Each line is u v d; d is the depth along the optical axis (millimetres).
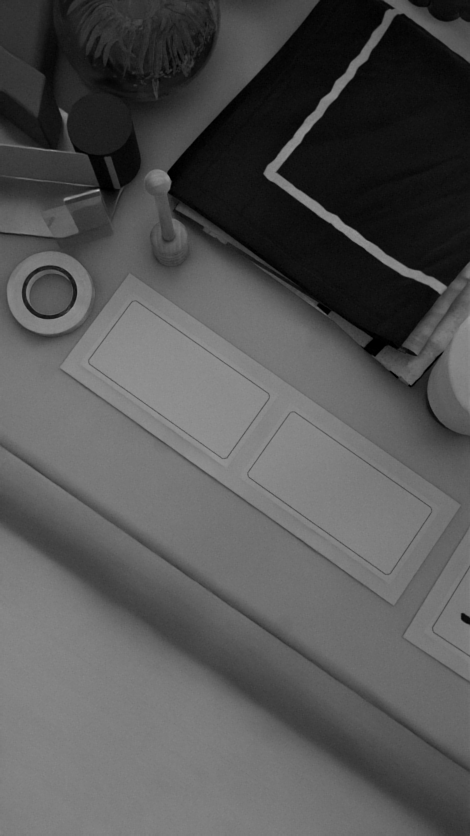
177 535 522
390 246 528
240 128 540
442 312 517
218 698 467
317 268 526
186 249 531
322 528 522
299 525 522
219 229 535
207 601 920
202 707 420
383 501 524
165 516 523
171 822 251
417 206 532
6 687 267
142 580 731
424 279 515
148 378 532
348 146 536
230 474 526
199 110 556
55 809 209
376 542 521
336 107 539
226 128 542
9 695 263
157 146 553
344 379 535
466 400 423
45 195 545
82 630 409
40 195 545
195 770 314
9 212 543
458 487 527
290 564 520
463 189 533
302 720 582
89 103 497
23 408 531
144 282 542
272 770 392
